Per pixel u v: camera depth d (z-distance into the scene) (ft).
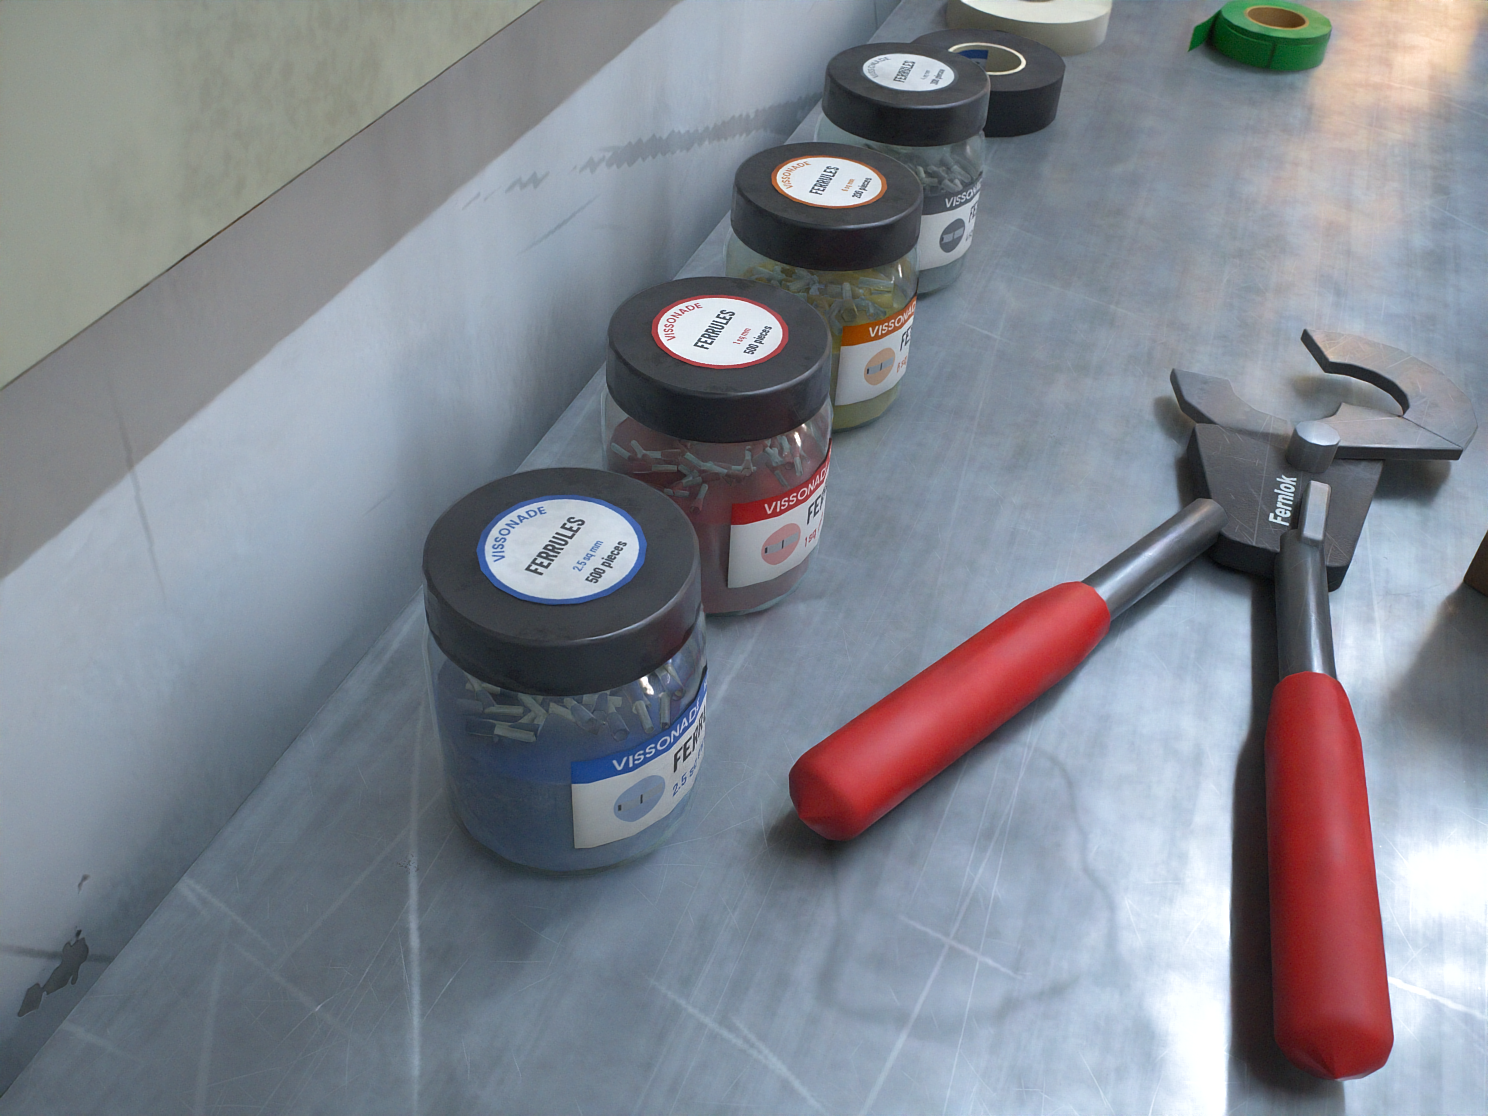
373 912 1.185
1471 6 3.024
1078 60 2.680
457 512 1.149
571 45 1.651
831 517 1.611
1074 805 1.312
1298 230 2.203
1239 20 2.710
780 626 1.472
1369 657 1.483
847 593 1.516
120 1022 1.099
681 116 2.053
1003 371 1.858
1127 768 1.350
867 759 1.221
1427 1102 1.106
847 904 1.216
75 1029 1.092
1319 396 1.853
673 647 1.110
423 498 1.596
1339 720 1.295
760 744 1.348
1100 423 1.780
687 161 2.127
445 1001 1.127
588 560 1.112
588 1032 1.113
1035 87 2.365
